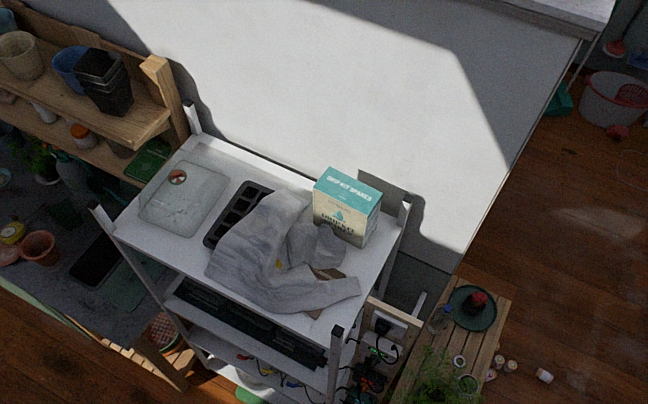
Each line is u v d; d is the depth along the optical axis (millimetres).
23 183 2031
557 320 2652
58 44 1474
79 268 1876
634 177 3176
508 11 767
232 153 1435
